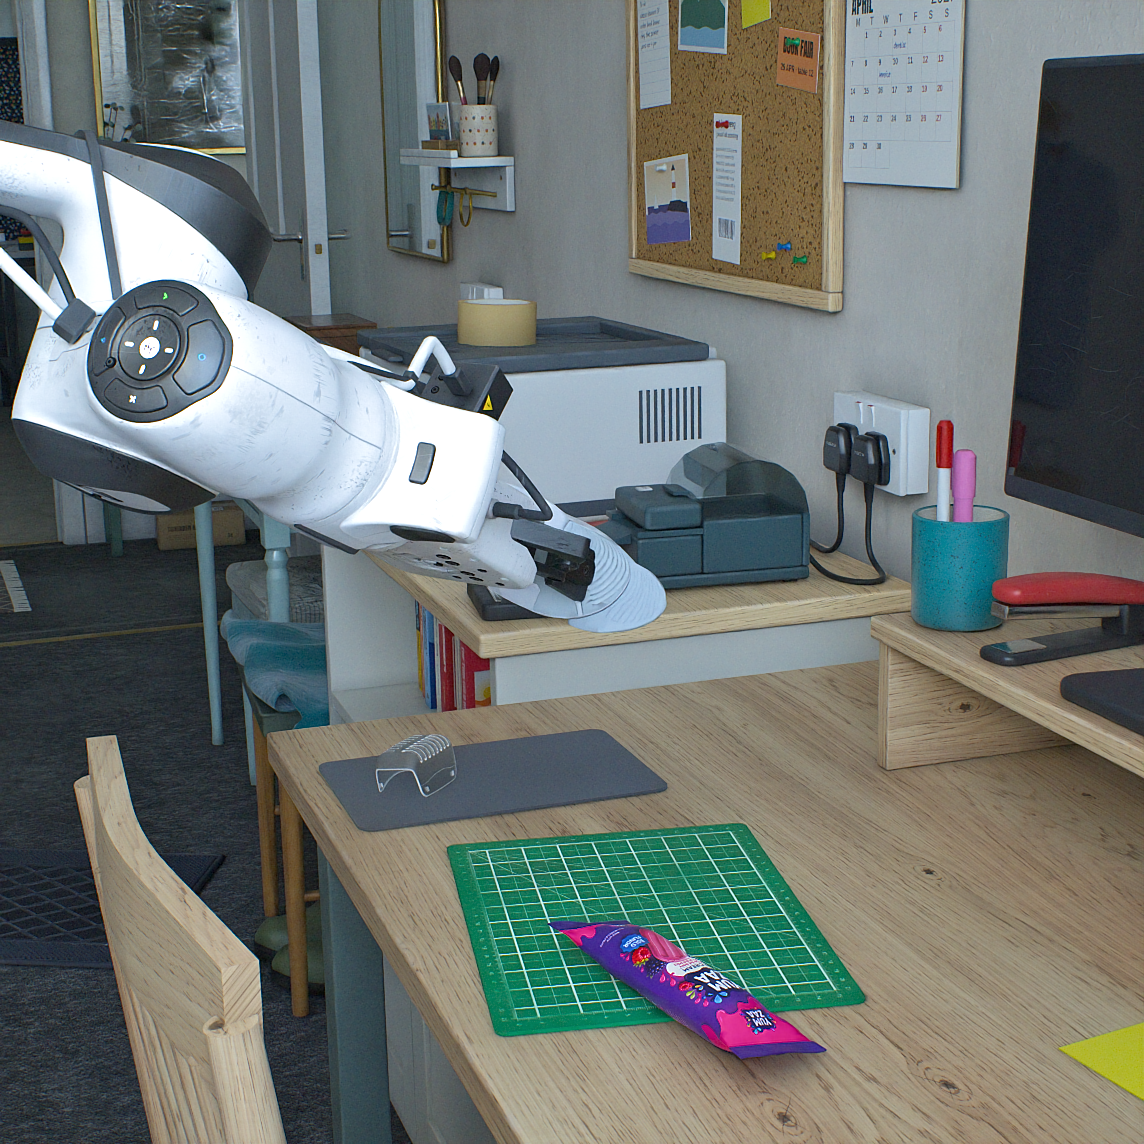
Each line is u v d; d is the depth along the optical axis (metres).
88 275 0.945
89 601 5.223
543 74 2.891
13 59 8.648
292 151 4.021
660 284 2.523
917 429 1.880
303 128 3.851
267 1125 0.887
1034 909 1.262
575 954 1.202
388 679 2.532
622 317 2.669
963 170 1.779
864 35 1.920
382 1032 1.690
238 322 0.873
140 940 0.996
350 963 1.666
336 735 1.650
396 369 2.245
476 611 1.813
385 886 1.323
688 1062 1.068
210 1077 0.914
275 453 0.900
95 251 0.947
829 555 2.012
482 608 1.776
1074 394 1.363
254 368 0.873
